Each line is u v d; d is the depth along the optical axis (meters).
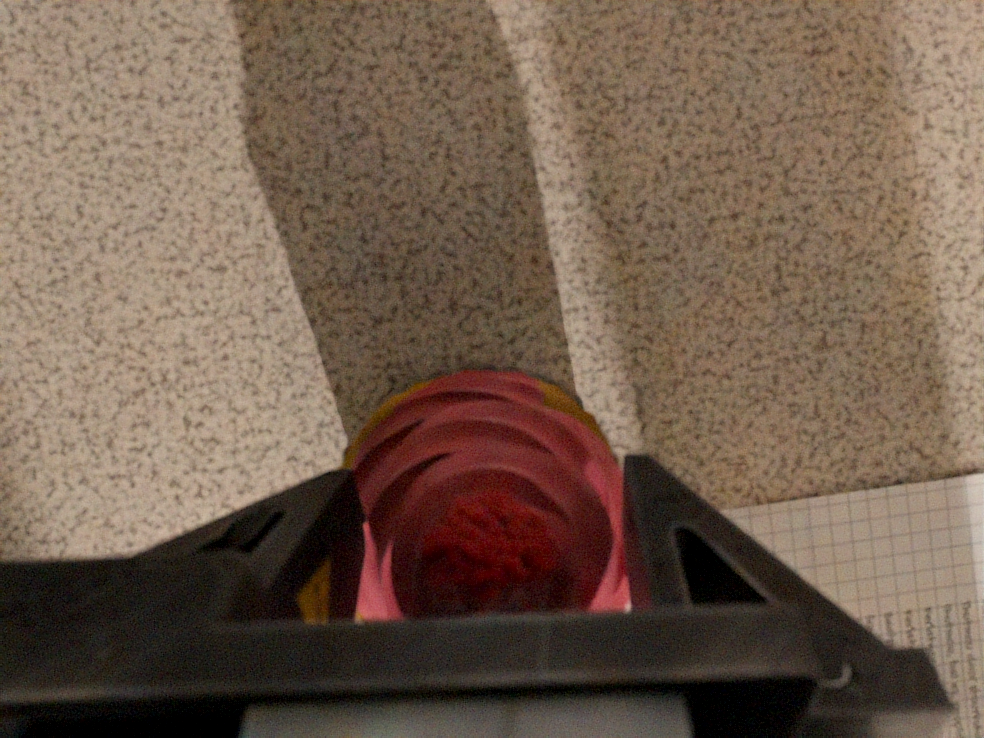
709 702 0.066
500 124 0.174
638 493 0.114
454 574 0.101
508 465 0.123
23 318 0.173
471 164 0.174
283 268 0.175
